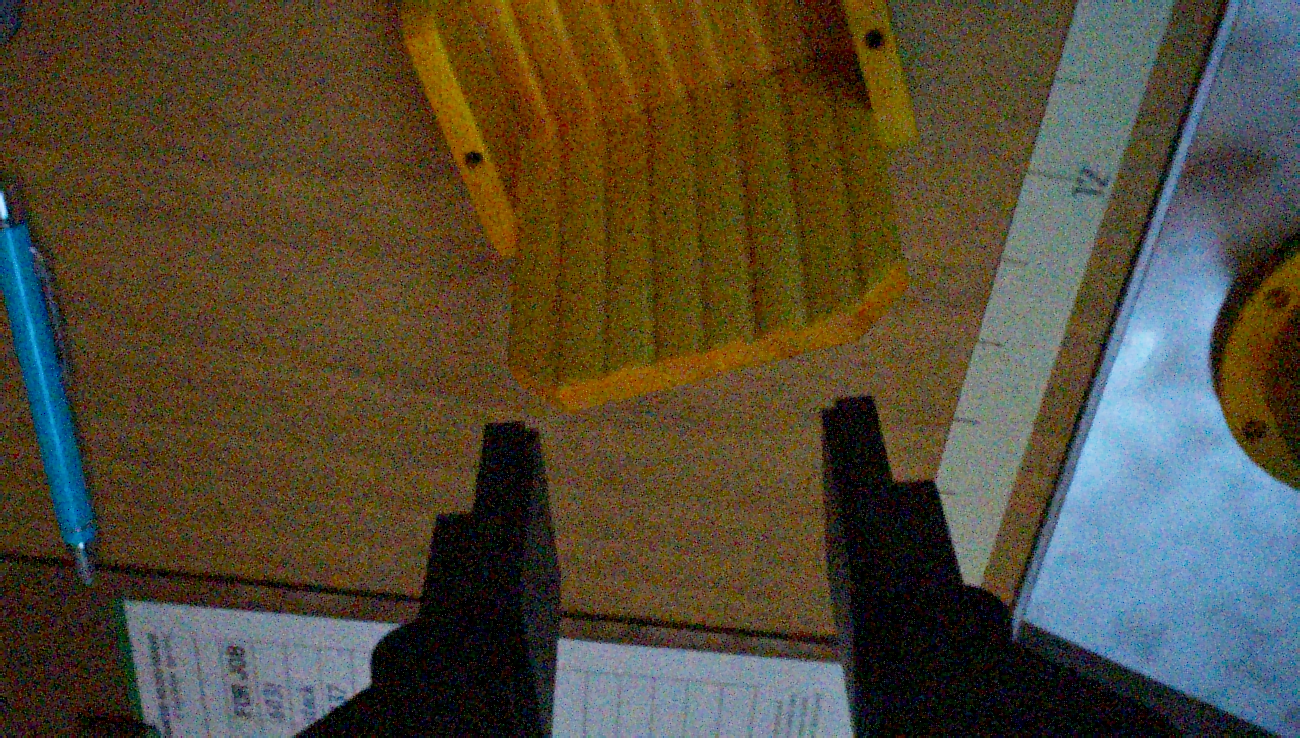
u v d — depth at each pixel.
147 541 0.481
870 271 0.318
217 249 0.423
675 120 0.374
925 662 0.170
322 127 0.401
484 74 0.374
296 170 0.408
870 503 0.191
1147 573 0.620
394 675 0.178
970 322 0.416
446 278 0.422
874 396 0.431
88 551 0.474
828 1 0.364
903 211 0.400
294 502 0.468
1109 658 0.645
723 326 0.323
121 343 0.442
